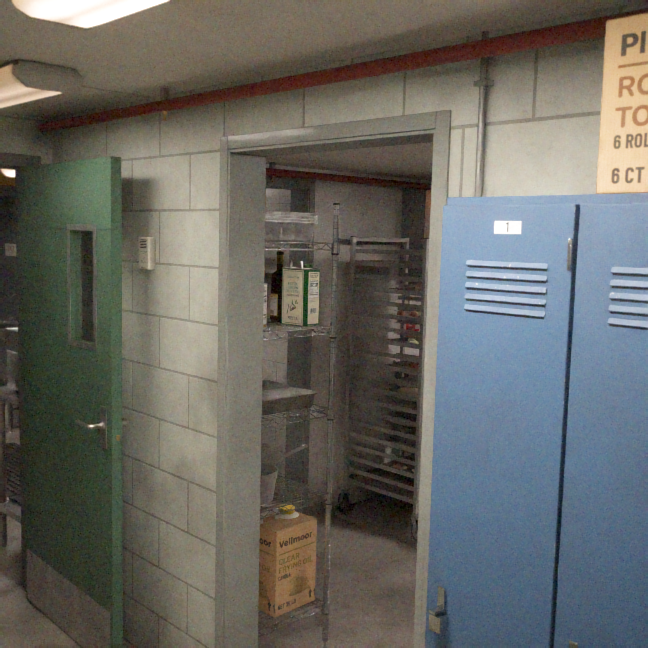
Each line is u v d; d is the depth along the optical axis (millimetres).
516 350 1550
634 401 1385
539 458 1527
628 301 1382
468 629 1673
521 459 1556
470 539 1656
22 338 3718
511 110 1968
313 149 2615
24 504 3944
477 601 1652
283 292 3346
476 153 2022
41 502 3658
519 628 1582
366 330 5315
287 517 3441
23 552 3987
